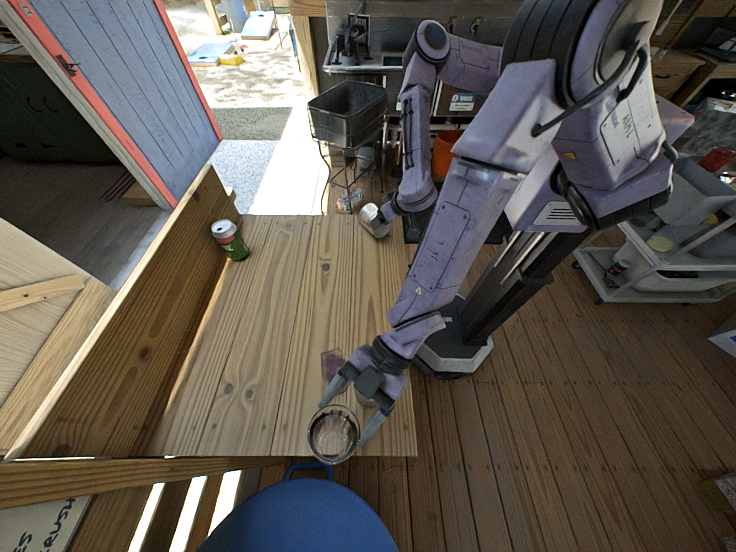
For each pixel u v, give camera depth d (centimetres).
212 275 74.4
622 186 33.6
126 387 48.3
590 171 32.6
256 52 517.0
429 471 120.6
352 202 222.5
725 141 169.3
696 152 179.4
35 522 35.0
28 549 34.3
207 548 57.3
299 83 417.9
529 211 53.3
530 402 138.5
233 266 76.4
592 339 160.0
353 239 84.8
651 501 115.1
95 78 163.8
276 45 548.3
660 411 137.1
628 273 166.9
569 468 121.8
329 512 60.2
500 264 97.9
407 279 35.2
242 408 53.9
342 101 188.7
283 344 62.2
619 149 29.3
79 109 162.0
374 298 70.1
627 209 37.1
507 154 23.1
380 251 80.3
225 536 58.1
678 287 157.2
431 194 56.3
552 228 56.9
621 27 18.4
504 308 99.1
